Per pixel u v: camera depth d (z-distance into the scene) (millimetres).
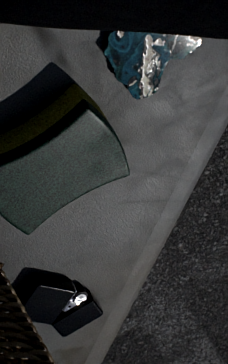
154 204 682
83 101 568
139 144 637
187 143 653
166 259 1923
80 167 593
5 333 581
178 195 685
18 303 618
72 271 698
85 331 751
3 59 553
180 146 653
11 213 598
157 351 2127
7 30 541
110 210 670
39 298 685
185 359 2189
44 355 585
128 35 566
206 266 1986
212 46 603
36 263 679
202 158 668
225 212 1892
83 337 756
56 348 752
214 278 2023
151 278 1946
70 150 581
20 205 597
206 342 2173
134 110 616
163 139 642
